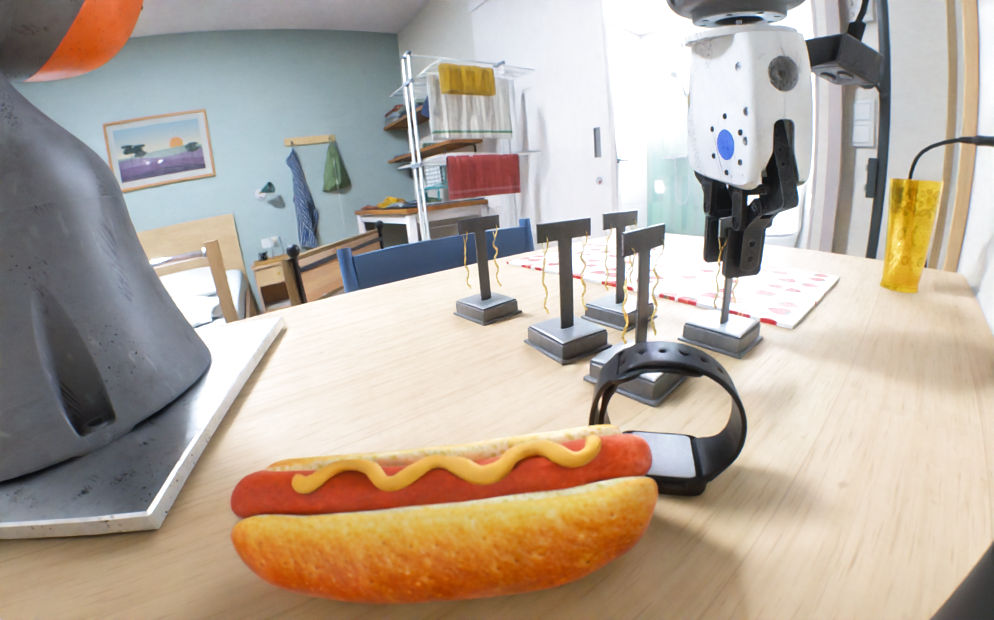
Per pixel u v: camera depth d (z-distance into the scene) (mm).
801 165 192
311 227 3085
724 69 195
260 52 2612
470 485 117
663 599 107
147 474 159
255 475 117
